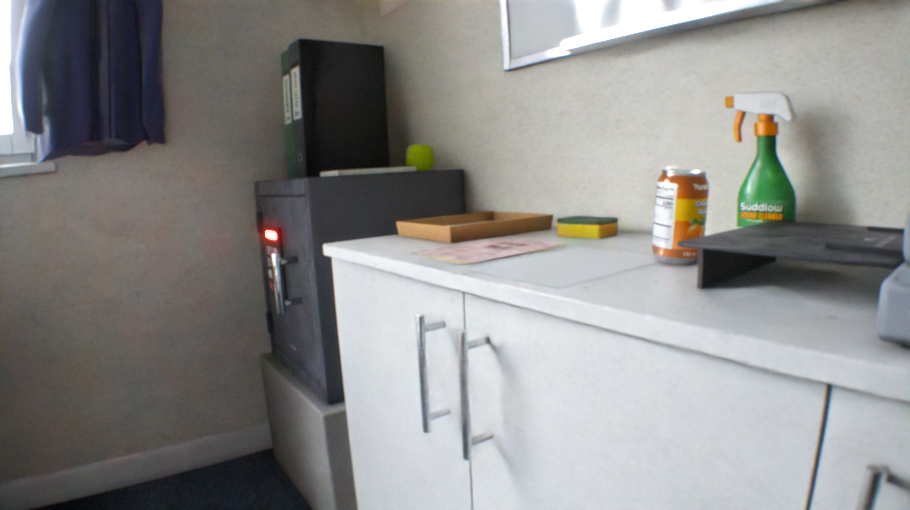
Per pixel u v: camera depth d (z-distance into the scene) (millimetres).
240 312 1602
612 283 556
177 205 1464
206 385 1556
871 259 356
